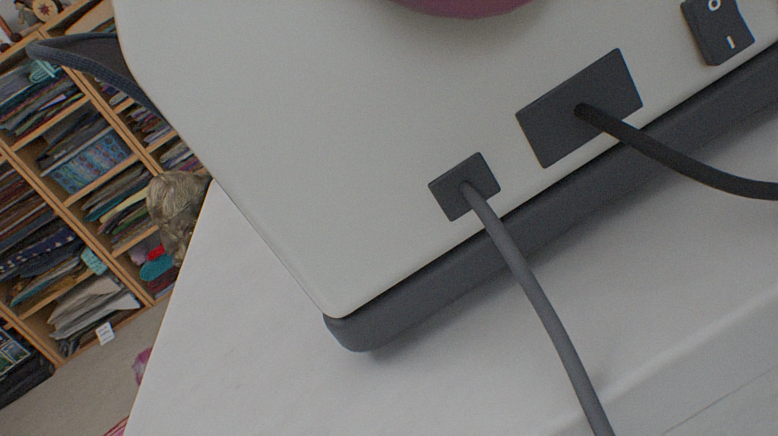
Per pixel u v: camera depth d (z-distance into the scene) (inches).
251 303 13.31
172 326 14.83
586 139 7.87
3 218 105.98
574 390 6.38
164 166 107.79
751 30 7.76
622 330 6.91
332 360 9.71
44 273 110.82
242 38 6.80
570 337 7.26
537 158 7.90
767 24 7.77
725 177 6.68
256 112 7.11
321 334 10.56
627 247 8.00
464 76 7.37
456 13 6.01
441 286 8.37
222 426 9.92
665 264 7.37
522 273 6.80
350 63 7.09
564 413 6.44
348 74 7.13
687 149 8.23
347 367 9.32
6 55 96.56
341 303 8.21
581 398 6.27
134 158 105.66
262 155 7.31
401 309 8.39
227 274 15.67
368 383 8.71
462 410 7.27
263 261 14.99
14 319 112.48
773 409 8.48
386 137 7.48
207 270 16.83
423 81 7.31
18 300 111.19
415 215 7.92
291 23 6.83
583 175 8.17
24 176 103.69
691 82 7.89
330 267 7.99
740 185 6.68
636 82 7.76
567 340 6.56
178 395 11.68
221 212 21.10
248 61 6.90
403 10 6.97
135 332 110.08
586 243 8.55
